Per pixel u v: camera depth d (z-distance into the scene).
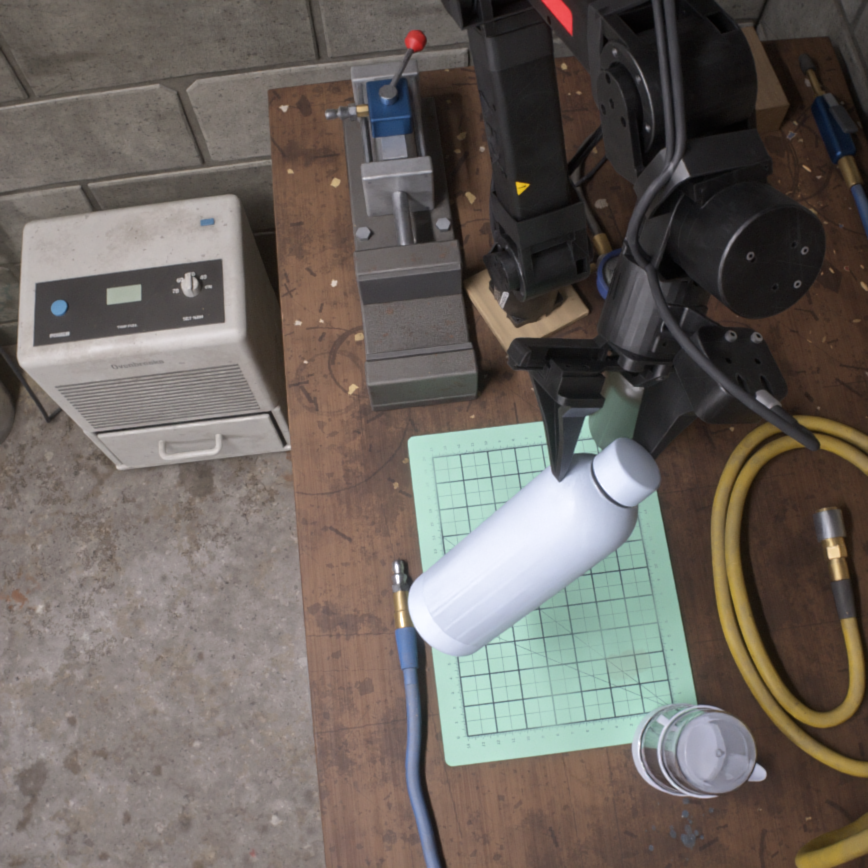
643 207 0.497
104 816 1.677
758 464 0.914
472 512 0.918
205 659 1.769
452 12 0.702
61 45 1.252
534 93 0.749
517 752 0.844
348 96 1.088
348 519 0.922
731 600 0.877
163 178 1.549
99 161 1.487
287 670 1.760
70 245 1.470
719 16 0.502
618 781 0.836
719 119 0.506
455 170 1.050
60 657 1.774
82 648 1.779
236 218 1.483
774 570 0.896
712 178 0.491
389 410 0.958
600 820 0.825
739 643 0.861
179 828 1.669
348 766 0.846
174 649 1.776
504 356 0.975
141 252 1.463
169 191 1.583
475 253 1.015
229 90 1.380
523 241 0.827
